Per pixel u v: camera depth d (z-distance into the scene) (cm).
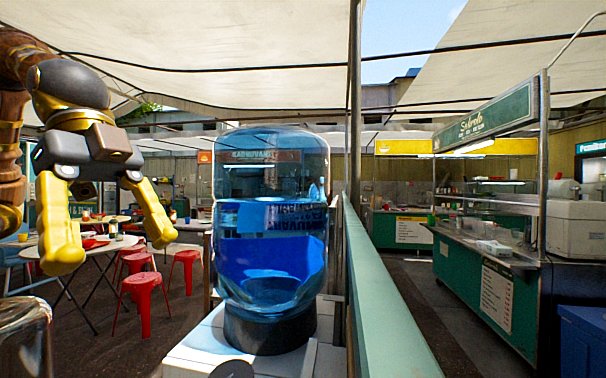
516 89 144.7
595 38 162.0
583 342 106.2
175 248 432.0
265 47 178.3
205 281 77.3
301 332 43.0
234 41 172.0
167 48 184.8
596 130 288.7
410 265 357.1
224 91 273.2
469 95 271.0
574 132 318.1
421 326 197.5
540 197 128.9
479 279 188.7
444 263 255.9
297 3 131.6
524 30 153.1
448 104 303.9
